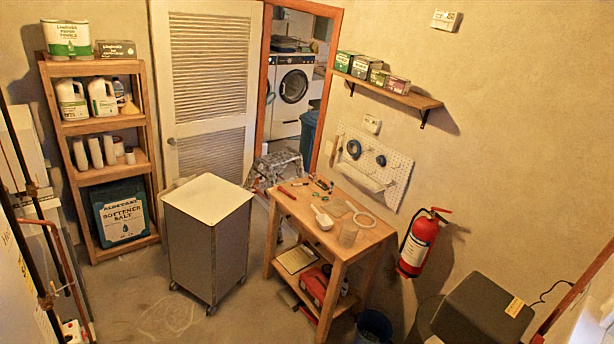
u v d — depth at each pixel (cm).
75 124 199.9
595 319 63.9
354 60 183.1
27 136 147.1
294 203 216.2
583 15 116.5
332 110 229.9
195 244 207.7
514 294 157.9
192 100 262.9
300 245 276.4
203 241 201.8
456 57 155.1
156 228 299.7
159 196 214.5
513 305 102.2
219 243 205.5
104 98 207.5
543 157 136.1
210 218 194.4
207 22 241.1
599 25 113.8
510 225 152.5
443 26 153.1
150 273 255.5
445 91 163.0
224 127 294.7
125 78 235.9
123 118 216.6
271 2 255.9
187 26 232.7
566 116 126.9
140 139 257.2
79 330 151.0
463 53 152.1
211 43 250.9
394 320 227.3
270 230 241.4
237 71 277.8
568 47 121.8
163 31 222.6
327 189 236.0
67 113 198.4
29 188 141.7
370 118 200.0
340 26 205.9
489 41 142.4
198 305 237.3
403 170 190.9
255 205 351.8
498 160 150.4
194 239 206.0
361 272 243.7
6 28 183.7
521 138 141.0
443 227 180.8
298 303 250.4
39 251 168.6
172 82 243.1
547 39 126.3
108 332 210.5
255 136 331.3
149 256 270.1
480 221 163.4
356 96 209.7
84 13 203.3
